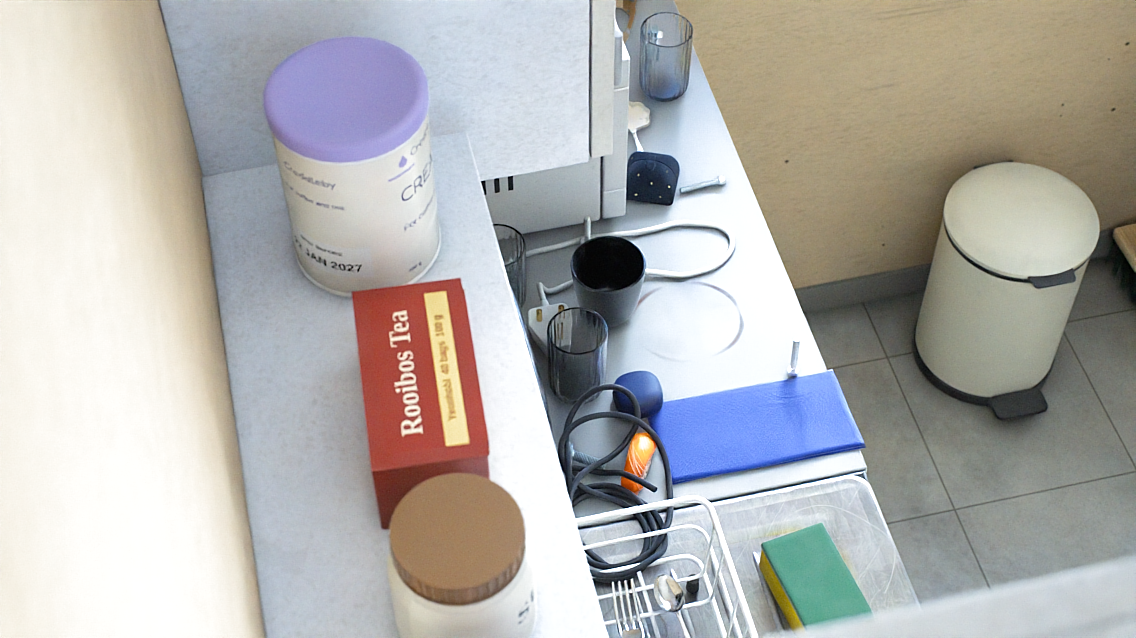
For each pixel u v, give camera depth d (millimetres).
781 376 1926
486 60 1264
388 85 1104
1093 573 429
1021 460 2930
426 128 1116
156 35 1072
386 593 1042
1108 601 424
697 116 2183
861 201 2936
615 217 2078
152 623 534
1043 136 2913
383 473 1021
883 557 1780
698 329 1969
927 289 2958
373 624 1029
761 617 1746
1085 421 2979
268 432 1117
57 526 401
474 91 1286
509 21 1240
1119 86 2858
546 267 2029
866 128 2793
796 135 2767
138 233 722
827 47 2628
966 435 2964
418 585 936
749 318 1978
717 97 2657
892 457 2937
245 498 1086
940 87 2757
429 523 954
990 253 2734
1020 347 2873
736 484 1837
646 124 2165
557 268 2028
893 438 2962
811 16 2569
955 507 2873
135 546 529
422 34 1231
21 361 394
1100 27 2735
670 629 1738
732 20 2538
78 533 428
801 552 1735
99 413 505
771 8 2537
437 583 930
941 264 2854
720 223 2070
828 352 3079
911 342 3091
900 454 2941
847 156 2836
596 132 1353
